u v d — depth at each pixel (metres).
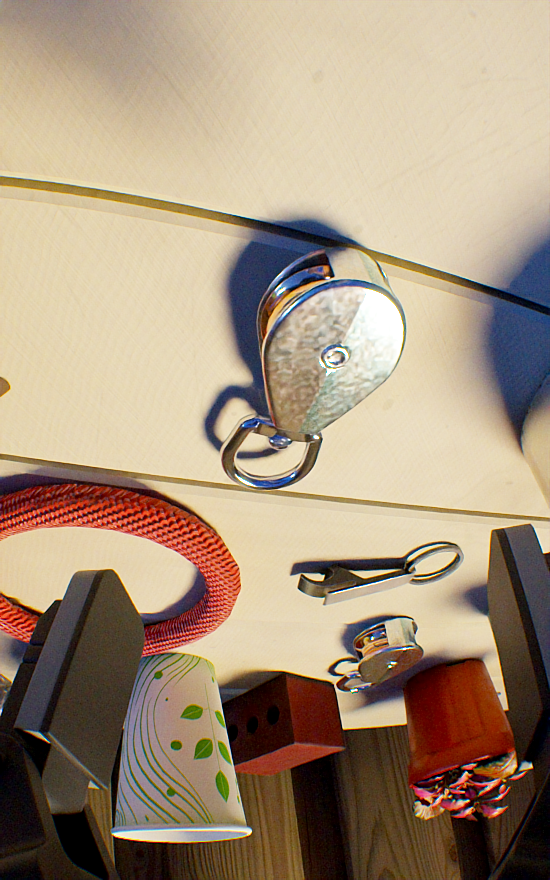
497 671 0.431
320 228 0.151
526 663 0.071
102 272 0.153
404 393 0.198
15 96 0.114
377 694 0.419
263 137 0.132
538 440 0.200
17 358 0.170
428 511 0.253
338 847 0.493
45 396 0.182
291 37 0.113
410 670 0.391
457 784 0.349
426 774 0.338
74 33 0.105
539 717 0.063
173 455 0.207
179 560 0.254
